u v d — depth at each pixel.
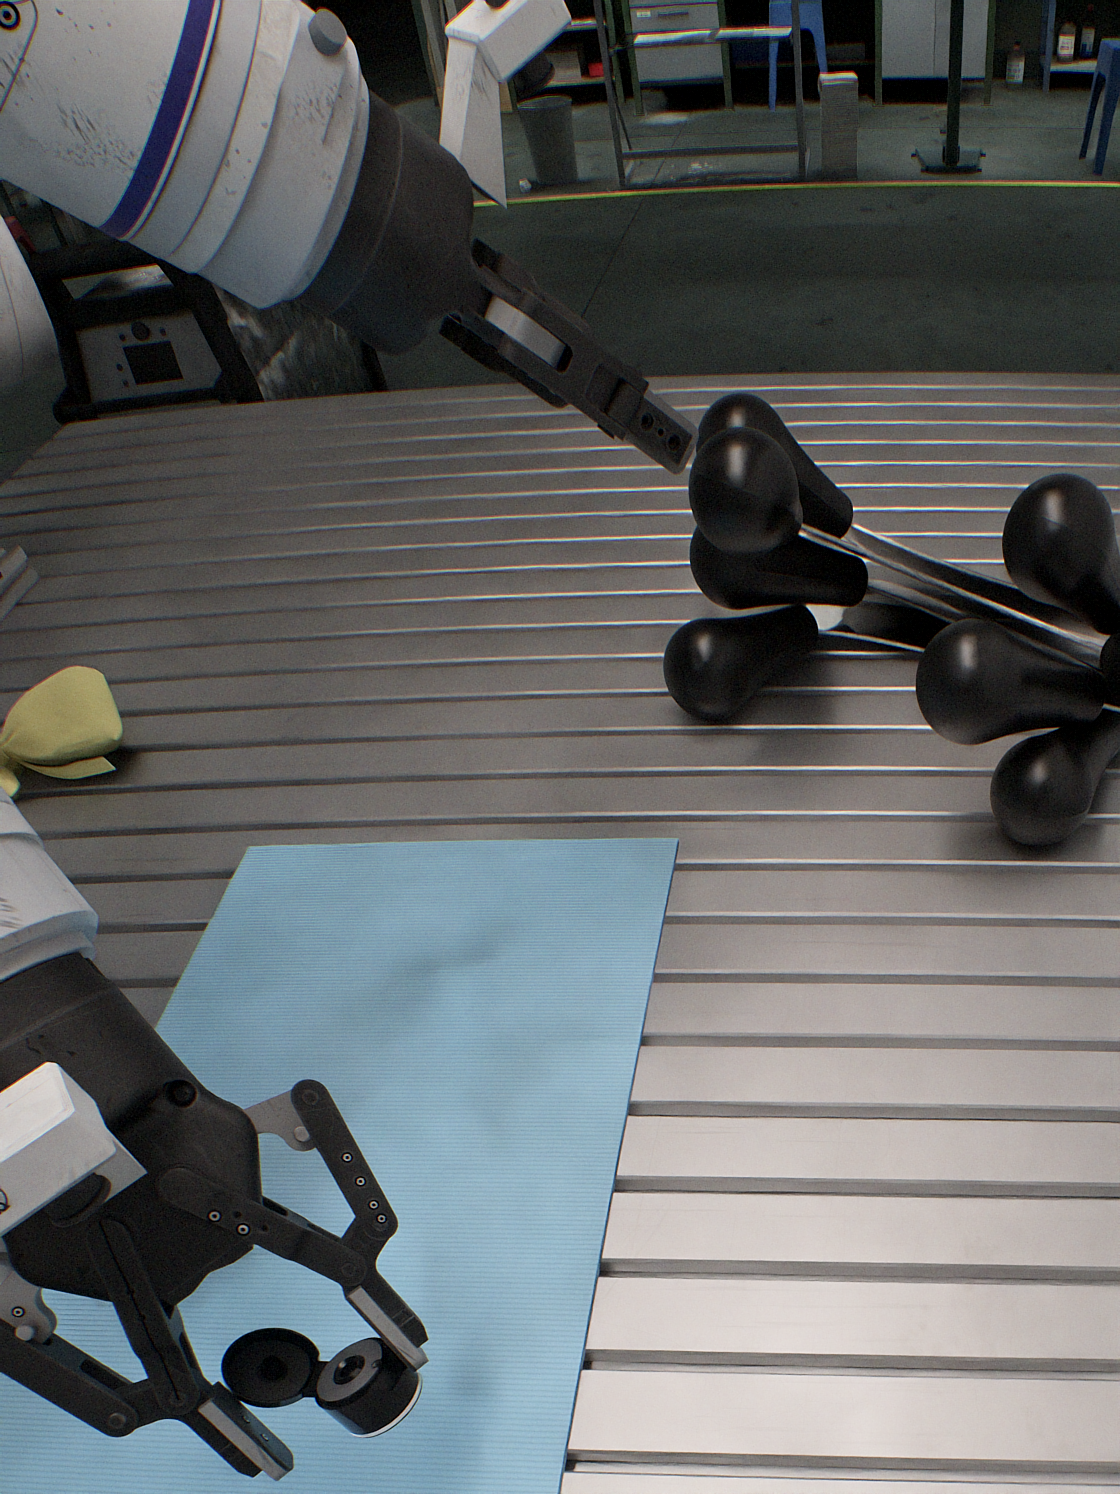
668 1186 0.510
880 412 0.958
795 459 0.643
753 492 0.519
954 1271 0.481
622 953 0.576
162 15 0.248
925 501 0.858
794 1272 0.486
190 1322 0.463
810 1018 0.555
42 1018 0.268
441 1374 0.448
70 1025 0.274
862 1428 0.438
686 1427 0.439
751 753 0.675
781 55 5.246
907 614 0.749
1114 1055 0.539
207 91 0.267
